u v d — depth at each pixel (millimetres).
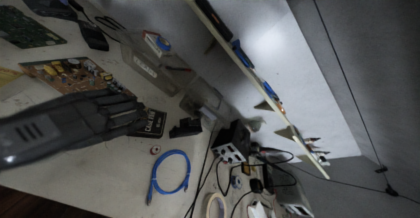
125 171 266
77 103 139
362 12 214
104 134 161
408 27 183
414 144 327
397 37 201
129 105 188
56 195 190
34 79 237
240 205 462
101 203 218
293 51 400
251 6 351
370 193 539
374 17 206
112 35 436
